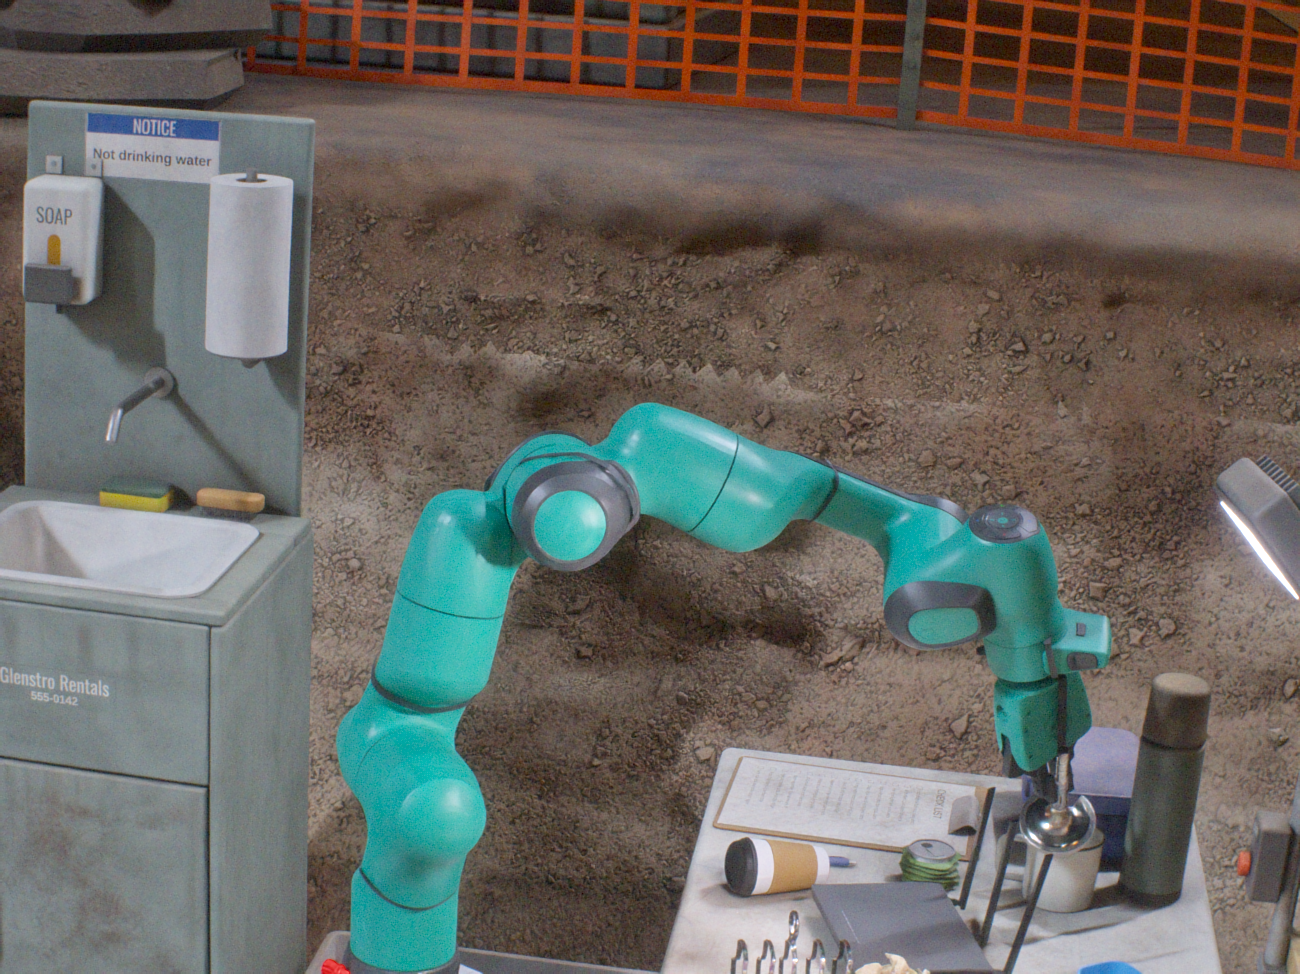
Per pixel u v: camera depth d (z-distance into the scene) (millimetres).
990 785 3006
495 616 2341
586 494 2255
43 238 3206
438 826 2289
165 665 2977
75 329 3316
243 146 3211
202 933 3079
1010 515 2379
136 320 3300
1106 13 4328
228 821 3055
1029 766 2489
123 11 3950
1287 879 1982
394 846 2317
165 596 2980
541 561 2271
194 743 3002
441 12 4766
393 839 2308
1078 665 2423
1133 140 4388
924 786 2978
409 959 2406
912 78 4390
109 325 3307
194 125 3211
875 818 2874
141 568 3290
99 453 3362
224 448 3335
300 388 3298
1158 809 2656
